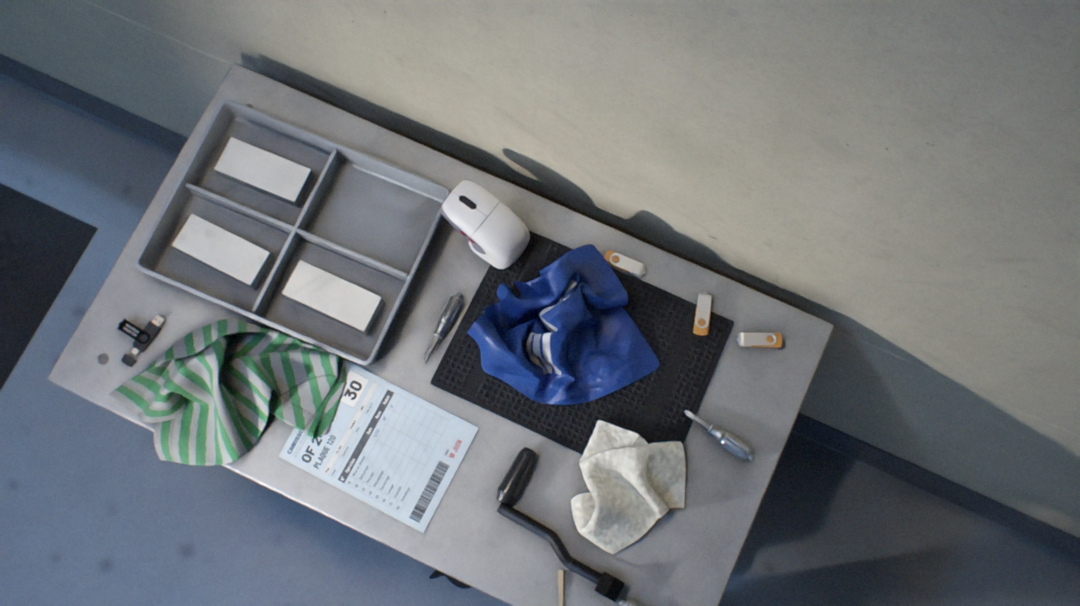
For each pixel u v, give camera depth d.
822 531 2.284
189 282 1.512
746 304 1.501
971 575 2.259
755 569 2.265
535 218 1.535
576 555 1.417
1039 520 2.022
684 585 1.406
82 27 1.853
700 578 1.409
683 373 1.474
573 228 1.531
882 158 1.073
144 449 2.337
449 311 1.483
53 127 2.529
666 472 1.424
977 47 0.853
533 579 1.410
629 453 1.406
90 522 2.299
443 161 1.558
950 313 1.342
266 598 2.257
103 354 1.489
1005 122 0.927
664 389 1.469
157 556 2.280
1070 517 1.917
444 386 1.472
